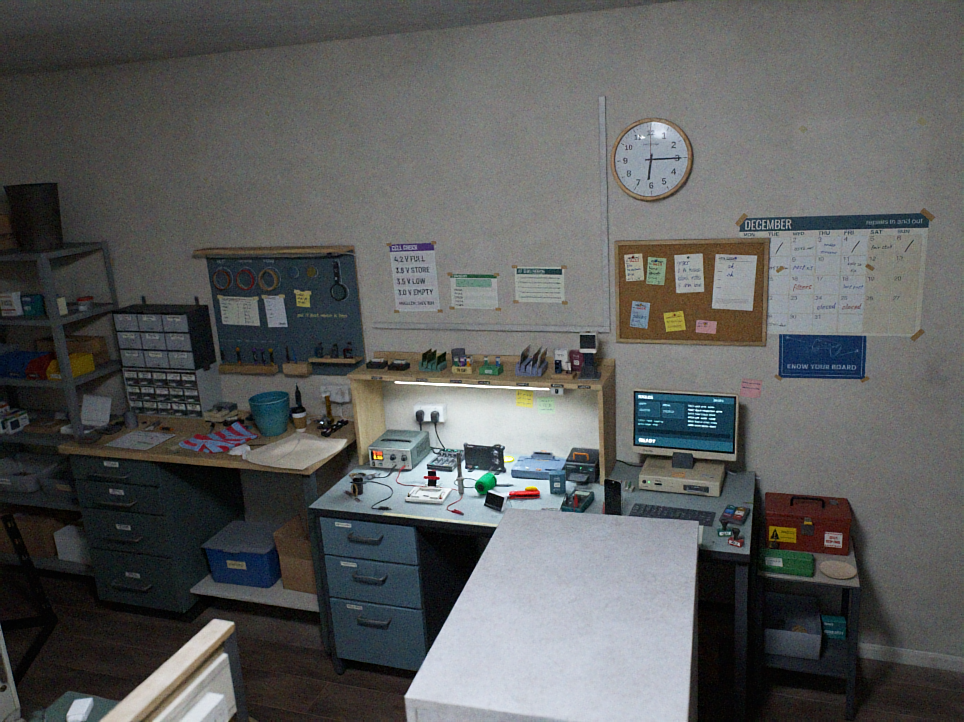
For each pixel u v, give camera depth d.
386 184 3.494
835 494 3.216
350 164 3.524
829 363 3.089
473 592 2.266
